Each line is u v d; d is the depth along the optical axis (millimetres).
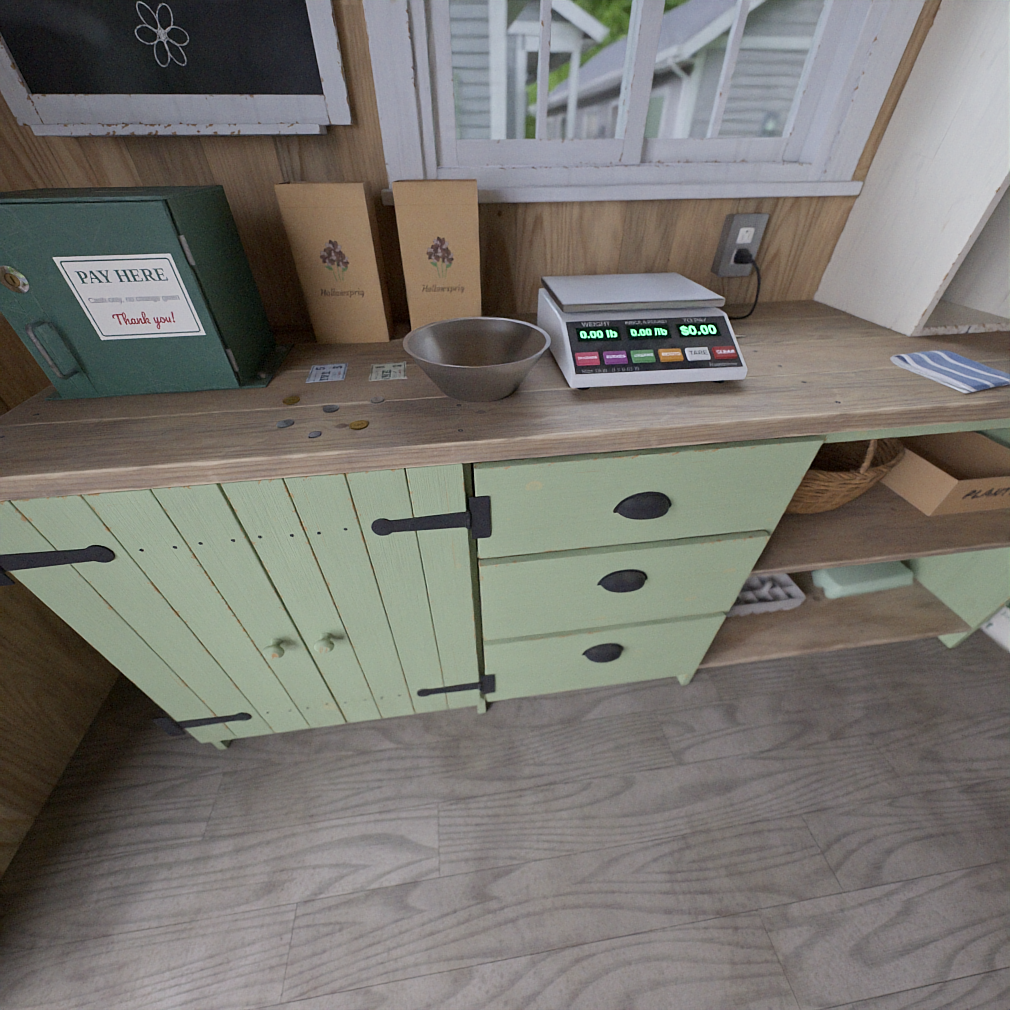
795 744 1127
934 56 820
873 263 969
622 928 863
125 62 710
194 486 593
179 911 888
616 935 856
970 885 910
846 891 904
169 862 949
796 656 1322
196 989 805
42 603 1077
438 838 979
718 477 714
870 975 812
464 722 1177
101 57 704
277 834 987
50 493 560
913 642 1356
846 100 880
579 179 905
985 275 976
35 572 650
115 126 711
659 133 8667
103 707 1216
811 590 1383
